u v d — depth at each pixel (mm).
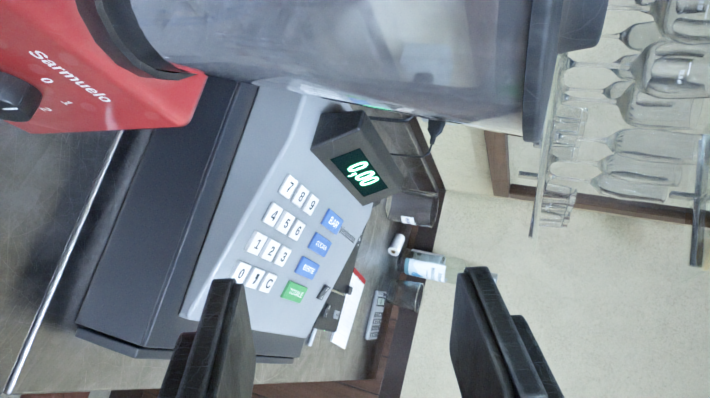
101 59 273
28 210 398
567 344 1325
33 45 259
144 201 474
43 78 293
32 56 270
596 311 1331
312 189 549
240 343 113
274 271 544
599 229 1400
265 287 532
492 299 110
